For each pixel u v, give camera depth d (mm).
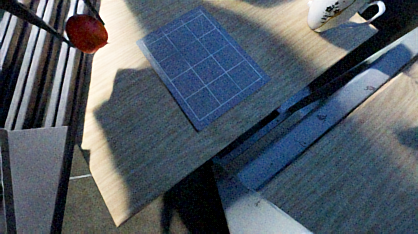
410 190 237
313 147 258
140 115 277
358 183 240
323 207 232
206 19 330
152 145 262
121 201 239
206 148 259
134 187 244
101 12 343
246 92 283
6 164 217
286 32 322
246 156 823
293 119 874
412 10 1337
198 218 930
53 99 255
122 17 339
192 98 281
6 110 276
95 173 251
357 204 233
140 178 248
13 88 289
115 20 337
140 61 307
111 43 320
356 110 275
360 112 271
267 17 333
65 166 243
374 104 275
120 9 345
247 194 151
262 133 868
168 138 265
